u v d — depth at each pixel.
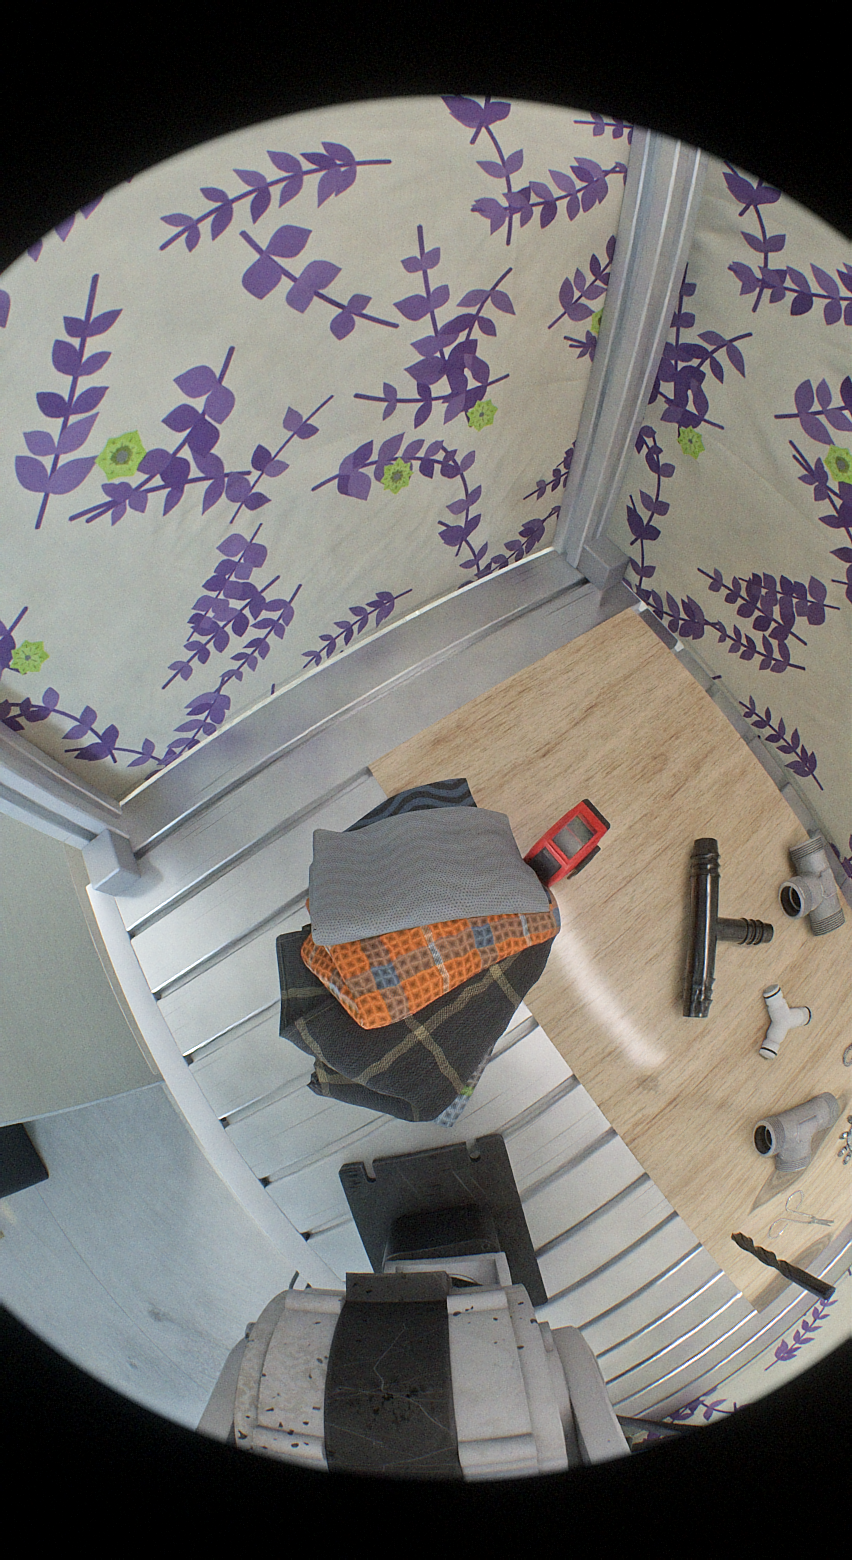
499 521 0.403
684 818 0.380
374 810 0.373
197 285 0.112
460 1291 0.066
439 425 0.276
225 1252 0.832
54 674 0.238
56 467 0.143
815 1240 0.222
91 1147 0.905
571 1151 0.291
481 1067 0.300
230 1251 0.835
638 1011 0.327
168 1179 0.905
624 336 0.233
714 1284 0.224
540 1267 0.251
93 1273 0.694
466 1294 0.060
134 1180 0.887
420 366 0.225
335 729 0.405
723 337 0.194
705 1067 0.308
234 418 0.193
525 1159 0.289
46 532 0.167
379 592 0.395
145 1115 0.972
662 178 0.091
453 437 0.291
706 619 0.396
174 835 0.371
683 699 0.420
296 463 0.243
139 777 0.377
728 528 0.314
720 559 0.341
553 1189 0.279
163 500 0.207
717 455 0.277
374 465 0.279
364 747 0.400
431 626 0.443
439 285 0.174
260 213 0.091
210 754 0.397
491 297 0.194
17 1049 0.489
